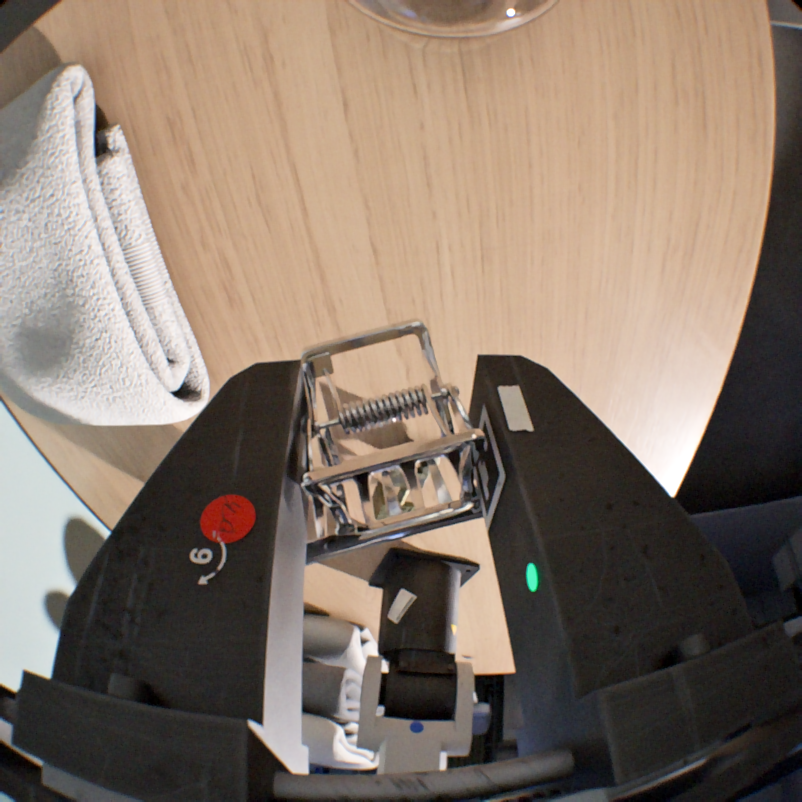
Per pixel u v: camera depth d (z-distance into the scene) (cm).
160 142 16.2
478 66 13.7
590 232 18.2
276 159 17.1
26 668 28.0
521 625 6.6
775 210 80.2
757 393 124.4
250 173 17.5
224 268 21.1
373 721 28.7
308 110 15.5
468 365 24.3
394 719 29.2
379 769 25.6
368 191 18.0
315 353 10.3
